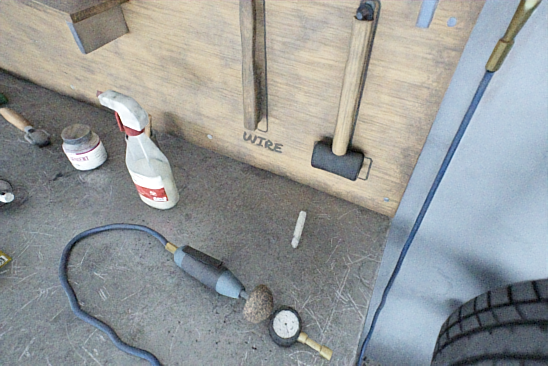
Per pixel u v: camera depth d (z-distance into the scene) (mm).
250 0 546
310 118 692
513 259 740
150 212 766
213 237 725
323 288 654
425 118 585
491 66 458
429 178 697
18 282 652
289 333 572
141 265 677
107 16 705
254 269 676
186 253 641
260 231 739
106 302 625
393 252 899
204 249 705
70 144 803
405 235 837
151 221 750
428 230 792
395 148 650
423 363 1221
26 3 634
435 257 841
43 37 912
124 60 831
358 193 771
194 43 701
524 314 381
